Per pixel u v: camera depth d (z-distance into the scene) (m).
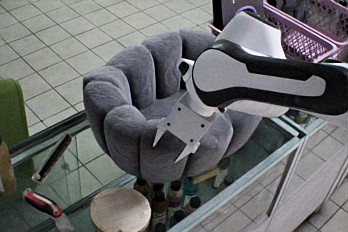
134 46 1.136
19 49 2.944
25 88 2.657
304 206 1.810
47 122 2.463
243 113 1.004
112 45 3.059
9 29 3.115
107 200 0.987
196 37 1.185
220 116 1.005
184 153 0.867
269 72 0.576
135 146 0.931
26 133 1.826
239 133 1.017
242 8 1.375
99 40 3.091
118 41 3.100
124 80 1.068
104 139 1.008
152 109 1.167
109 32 3.176
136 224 0.948
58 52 2.951
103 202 0.982
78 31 3.155
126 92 1.079
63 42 3.041
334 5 1.575
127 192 1.008
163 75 1.159
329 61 1.292
